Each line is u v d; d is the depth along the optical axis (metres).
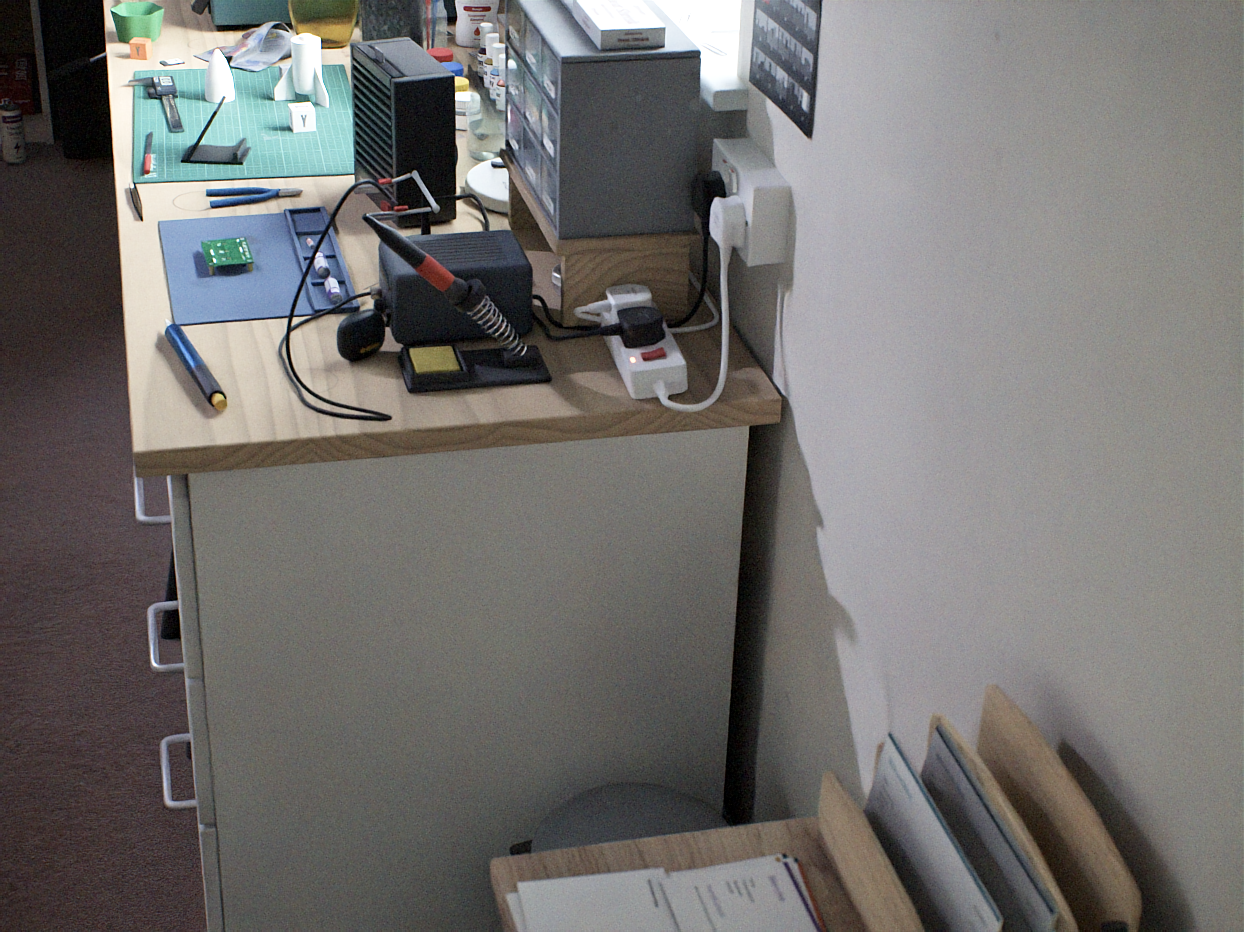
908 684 1.818
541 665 2.182
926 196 1.676
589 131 2.108
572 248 2.155
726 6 2.395
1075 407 1.439
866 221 1.819
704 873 1.504
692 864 1.527
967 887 1.370
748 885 1.494
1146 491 1.346
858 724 1.963
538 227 2.463
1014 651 1.581
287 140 2.693
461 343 2.170
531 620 2.151
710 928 1.451
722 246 2.050
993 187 1.544
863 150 1.811
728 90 2.126
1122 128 1.335
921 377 1.722
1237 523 1.236
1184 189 1.263
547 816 2.165
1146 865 1.394
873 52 1.766
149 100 2.816
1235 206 1.206
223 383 2.070
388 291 2.138
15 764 2.739
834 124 1.880
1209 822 1.302
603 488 2.093
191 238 2.392
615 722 2.243
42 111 4.780
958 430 1.653
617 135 2.117
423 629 2.124
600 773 2.272
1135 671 1.384
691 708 2.258
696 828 2.126
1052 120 1.435
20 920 2.471
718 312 2.261
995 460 1.585
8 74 4.802
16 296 4.058
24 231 4.352
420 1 2.864
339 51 3.046
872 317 1.826
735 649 2.372
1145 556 1.355
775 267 2.093
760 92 2.091
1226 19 1.198
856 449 1.899
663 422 2.061
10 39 4.936
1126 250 1.344
